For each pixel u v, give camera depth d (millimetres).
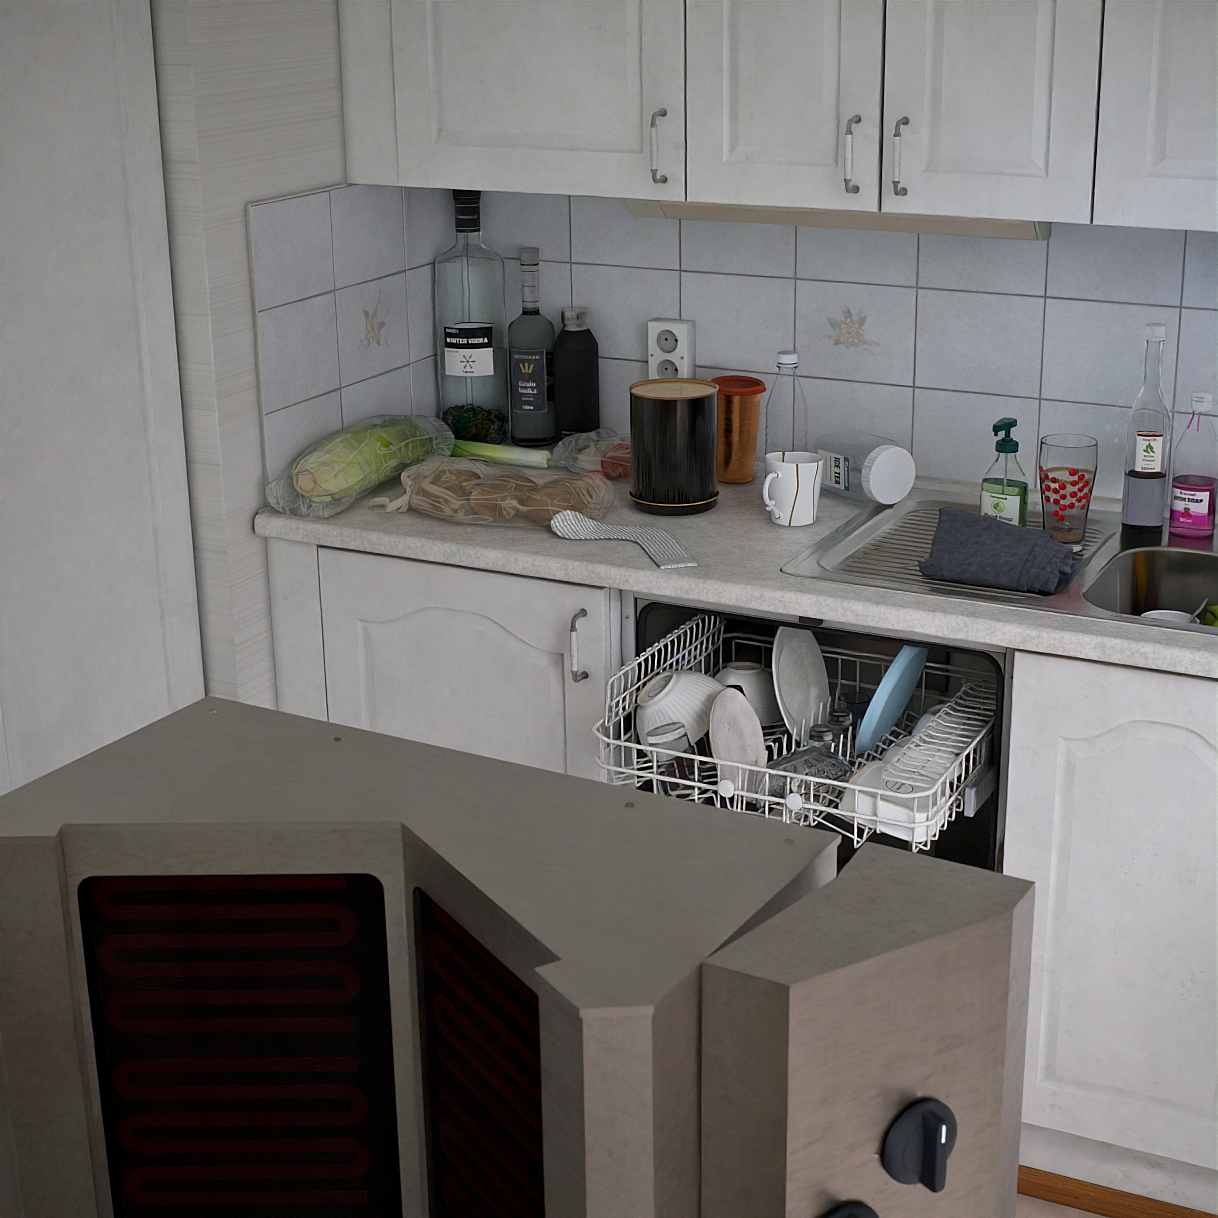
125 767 1541
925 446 3286
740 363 3395
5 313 2718
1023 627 2624
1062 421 3169
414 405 3518
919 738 2797
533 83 3052
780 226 3291
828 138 2867
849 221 3171
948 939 1276
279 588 3217
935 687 3348
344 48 3193
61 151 2769
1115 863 2688
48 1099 1497
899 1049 1280
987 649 2736
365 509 3181
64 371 2834
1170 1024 2719
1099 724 2642
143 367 2987
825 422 3355
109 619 2990
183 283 3010
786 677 3011
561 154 3065
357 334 3336
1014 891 1326
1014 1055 1357
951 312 3201
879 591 2764
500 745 3101
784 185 2915
